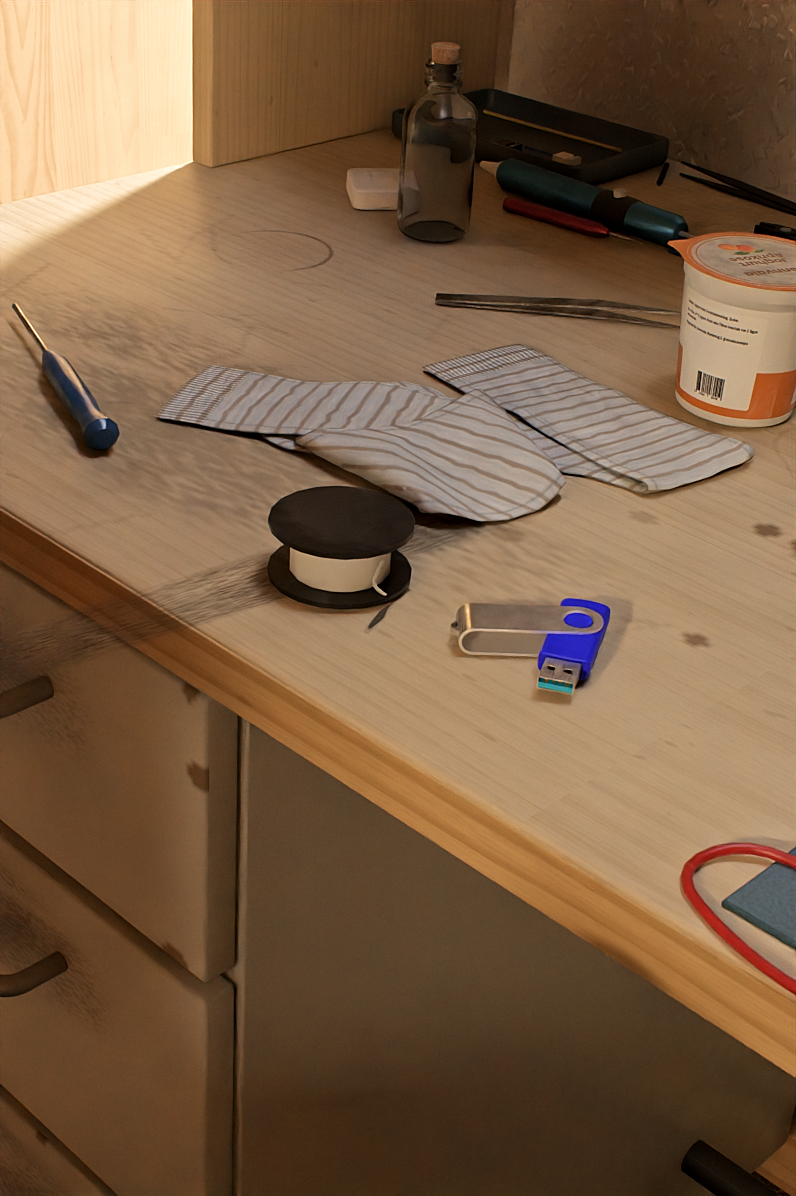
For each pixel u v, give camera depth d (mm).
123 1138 823
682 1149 1178
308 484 704
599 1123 1061
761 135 1093
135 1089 797
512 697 579
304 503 637
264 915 727
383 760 556
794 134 1076
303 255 931
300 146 1096
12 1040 876
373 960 802
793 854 512
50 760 751
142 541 657
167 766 684
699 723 572
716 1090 1179
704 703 582
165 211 981
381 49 1112
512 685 586
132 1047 785
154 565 642
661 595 642
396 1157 893
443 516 686
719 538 682
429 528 677
